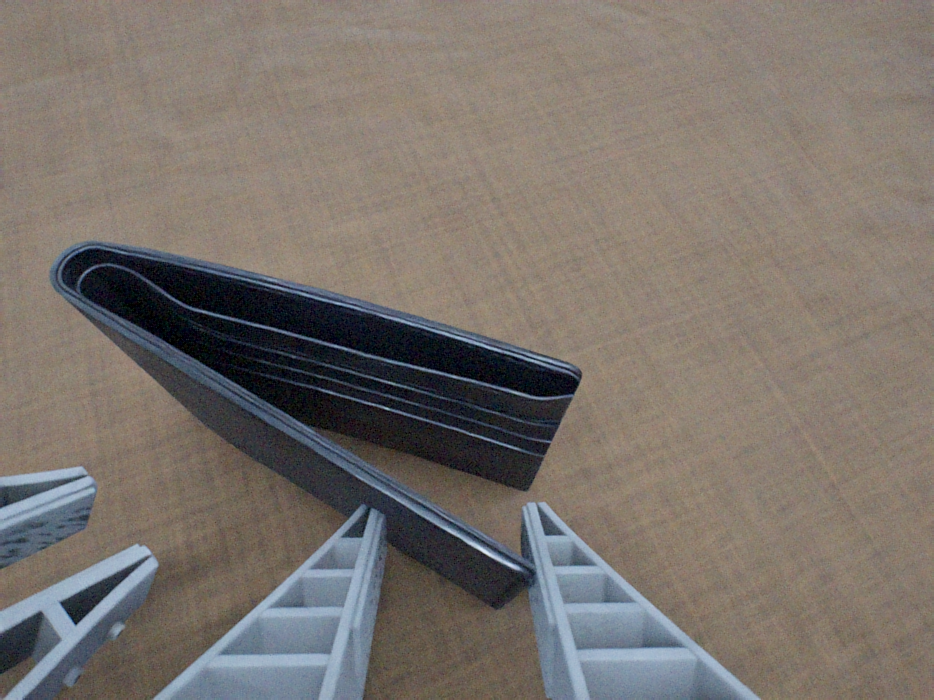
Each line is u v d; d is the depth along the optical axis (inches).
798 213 9.38
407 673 6.48
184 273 4.95
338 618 3.76
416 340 4.88
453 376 4.72
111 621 3.59
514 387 5.07
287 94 10.17
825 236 9.20
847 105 10.45
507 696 6.41
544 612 3.91
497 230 9.06
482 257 8.84
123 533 7.01
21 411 7.62
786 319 8.54
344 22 11.00
